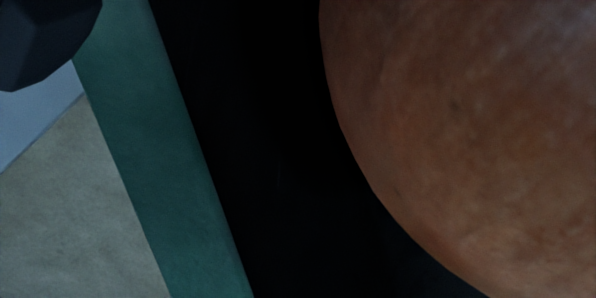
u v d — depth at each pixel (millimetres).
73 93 416
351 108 121
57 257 1530
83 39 86
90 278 1539
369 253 203
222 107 142
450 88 106
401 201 120
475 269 118
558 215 104
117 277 1519
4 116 436
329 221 182
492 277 117
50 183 1432
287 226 163
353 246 194
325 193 180
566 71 98
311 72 174
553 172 102
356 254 196
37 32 81
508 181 105
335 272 184
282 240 161
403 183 117
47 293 1593
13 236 1529
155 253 150
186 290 153
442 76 106
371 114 117
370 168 123
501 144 104
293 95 166
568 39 97
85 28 85
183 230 145
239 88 147
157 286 1505
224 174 142
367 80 115
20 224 1507
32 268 1564
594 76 97
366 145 121
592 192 101
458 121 106
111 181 1394
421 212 118
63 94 418
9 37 80
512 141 103
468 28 103
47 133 1371
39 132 436
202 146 136
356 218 196
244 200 148
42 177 1429
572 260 107
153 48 126
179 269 150
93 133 1347
